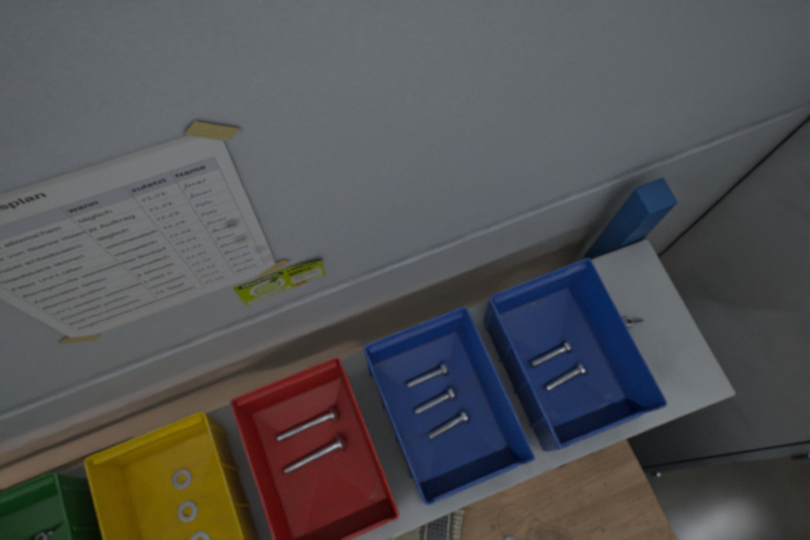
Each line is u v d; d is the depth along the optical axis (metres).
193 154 0.520
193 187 0.561
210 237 0.652
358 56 0.492
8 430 0.945
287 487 0.952
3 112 0.416
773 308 1.290
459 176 0.752
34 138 0.445
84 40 0.389
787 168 1.127
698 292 1.503
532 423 0.946
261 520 0.944
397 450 0.969
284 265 0.789
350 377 0.998
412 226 0.833
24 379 0.803
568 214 1.039
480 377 0.978
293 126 0.540
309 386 0.971
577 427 0.975
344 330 1.147
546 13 0.537
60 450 1.135
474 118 0.644
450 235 0.917
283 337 1.047
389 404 0.983
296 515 0.942
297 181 0.622
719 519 2.281
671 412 0.985
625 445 1.462
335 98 0.527
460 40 0.523
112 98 0.438
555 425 0.976
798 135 1.081
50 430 1.017
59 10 0.366
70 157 0.475
